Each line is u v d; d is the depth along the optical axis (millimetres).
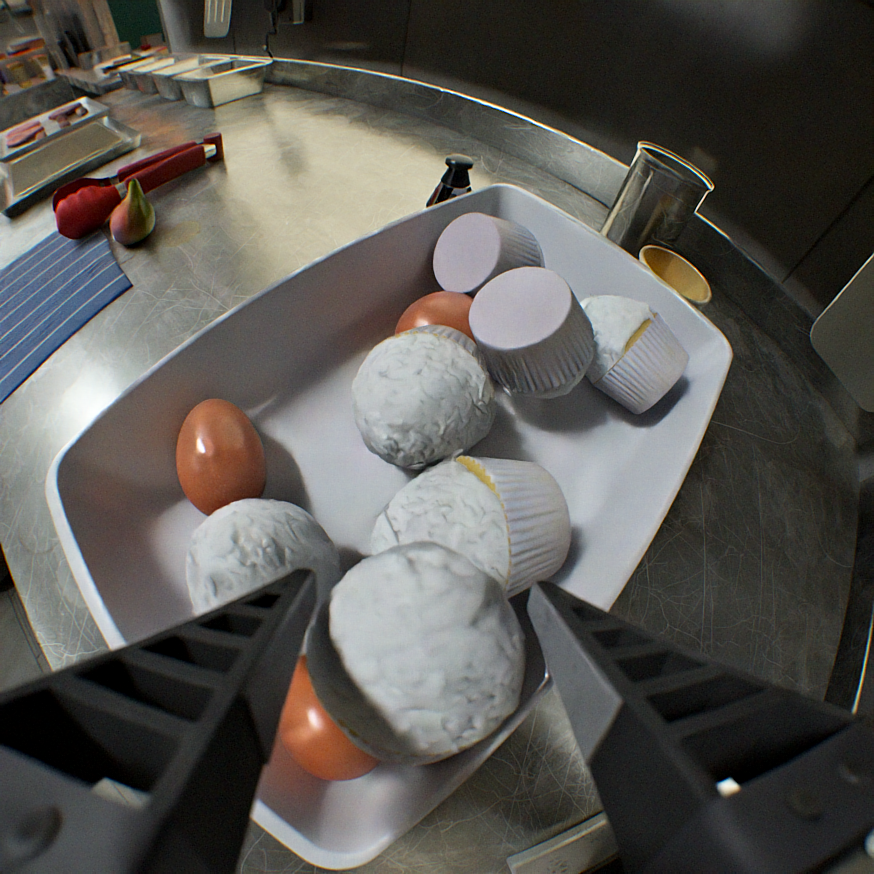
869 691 177
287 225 281
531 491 140
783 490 247
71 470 114
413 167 353
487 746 99
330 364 213
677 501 224
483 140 413
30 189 269
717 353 203
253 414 190
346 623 80
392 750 74
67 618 133
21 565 135
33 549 141
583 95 307
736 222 302
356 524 180
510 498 134
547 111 349
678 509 222
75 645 129
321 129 390
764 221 276
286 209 292
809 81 151
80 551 98
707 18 166
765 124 206
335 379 212
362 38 377
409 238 209
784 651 188
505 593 134
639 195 256
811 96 159
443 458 155
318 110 430
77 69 784
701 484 233
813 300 286
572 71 289
